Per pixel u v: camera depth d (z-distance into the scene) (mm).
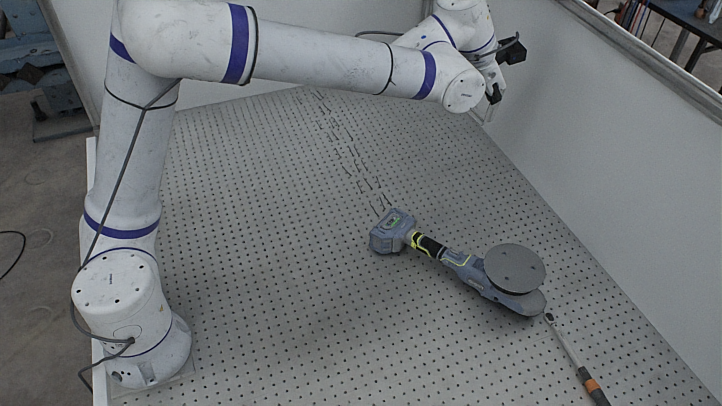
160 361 1214
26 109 3435
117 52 939
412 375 1271
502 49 1223
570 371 1280
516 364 1292
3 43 2890
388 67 995
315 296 1427
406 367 1286
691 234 1183
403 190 1712
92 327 1099
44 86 2883
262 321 1373
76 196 2885
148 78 960
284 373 1274
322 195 1695
